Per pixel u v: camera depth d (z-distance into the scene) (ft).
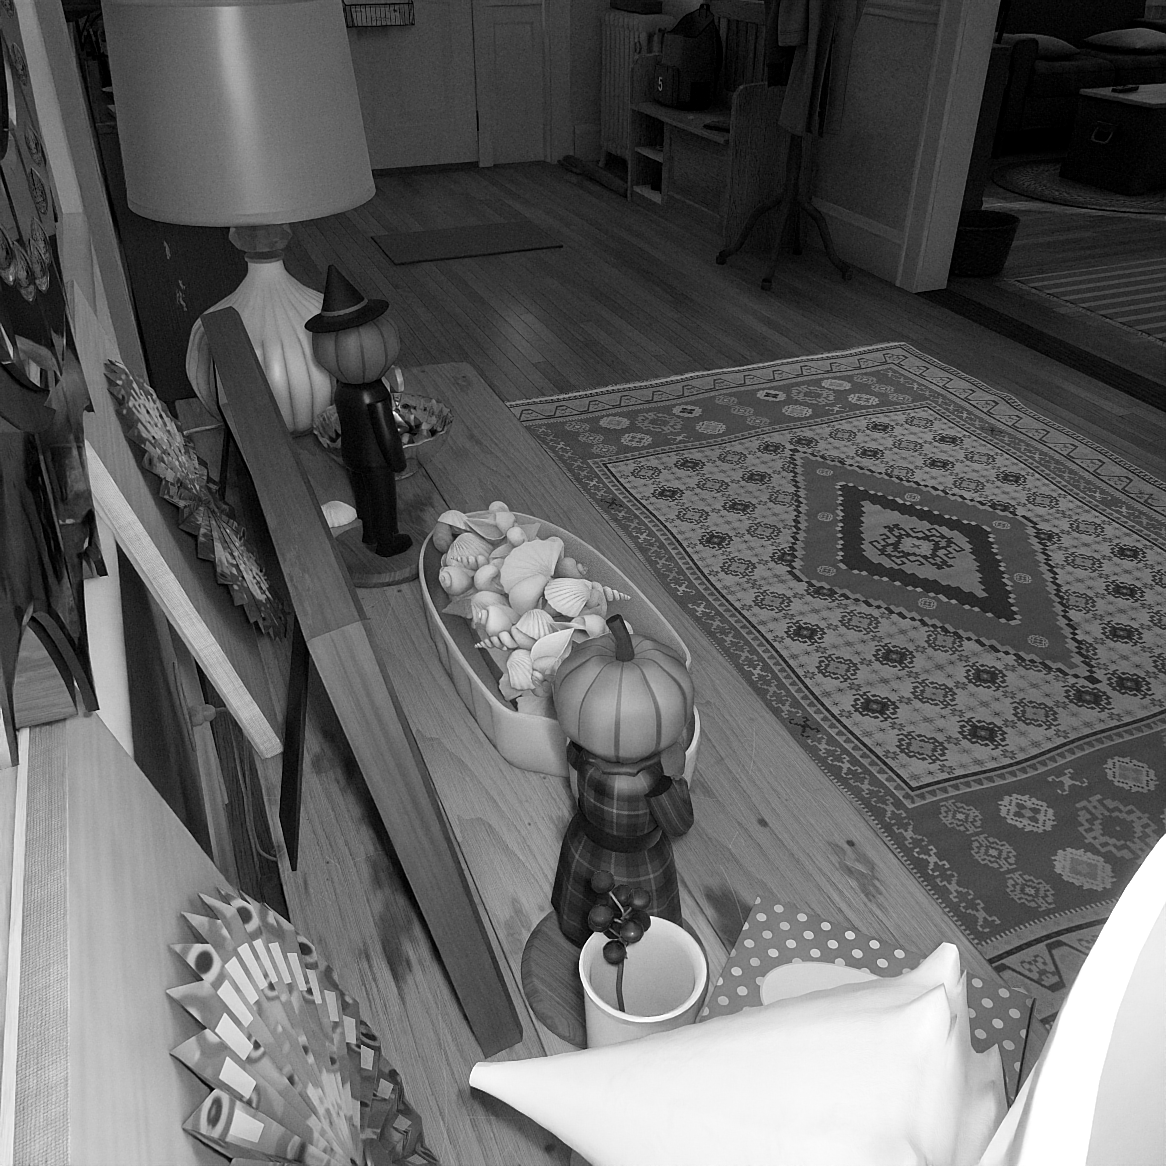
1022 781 6.099
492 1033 1.907
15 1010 0.938
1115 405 10.692
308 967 1.612
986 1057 1.115
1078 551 8.242
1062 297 13.501
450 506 3.684
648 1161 1.106
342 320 2.899
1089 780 6.108
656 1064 1.155
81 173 8.491
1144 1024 0.519
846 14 12.441
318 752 2.627
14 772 1.204
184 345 9.922
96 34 14.599
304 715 2.130
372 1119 1.544
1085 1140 0.255
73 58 8.351
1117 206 17.433
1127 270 14.486
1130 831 5.777
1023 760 6.247
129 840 1.258
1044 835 5.749
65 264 3.628
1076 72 20.191
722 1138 1.053
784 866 2.325
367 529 3.356
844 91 12.872
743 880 2.292
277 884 3.316
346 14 17.304
